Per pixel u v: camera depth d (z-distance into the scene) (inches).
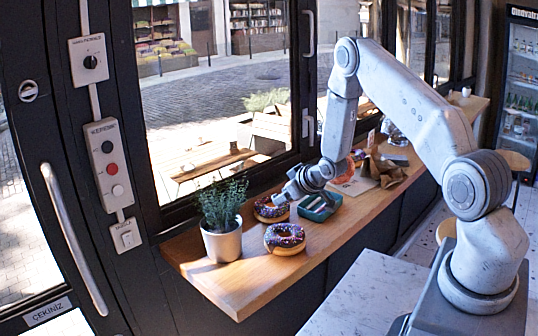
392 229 85.73
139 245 32.16
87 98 24.72
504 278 12.76
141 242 31.72
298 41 40.46
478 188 13.29
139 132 29.21
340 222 36.31
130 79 27.10
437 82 77.47
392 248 88.78
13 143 21.51
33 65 20.80
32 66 20.76
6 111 20.44
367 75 20.10
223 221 29.74
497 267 12.61
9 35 18.55
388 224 82.14
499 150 82.43
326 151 26.99
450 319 13.60
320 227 35.69
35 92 20.54
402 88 17.53
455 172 14.45
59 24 21.04
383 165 44.15
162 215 33.62
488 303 12.94
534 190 114.85
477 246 13.46
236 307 25.93
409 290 26.34
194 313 41.43
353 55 20.52
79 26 22.29
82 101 24.48
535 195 111.21
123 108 27.43
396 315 24.01
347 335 22.82
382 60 18.80
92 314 29.95
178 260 31.40
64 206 23.37
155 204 32.48
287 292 56.26
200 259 31.56
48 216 24.80
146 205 31.75
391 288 26.86
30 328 24.70
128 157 29.00
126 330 33.61
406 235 95.32
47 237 25.42
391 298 25.79
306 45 41.51
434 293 15.38
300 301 60.71
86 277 25.94
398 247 92.91
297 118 44.81
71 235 24.17
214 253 30.61
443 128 15.26
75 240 24.57
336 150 26.09
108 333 31.86
